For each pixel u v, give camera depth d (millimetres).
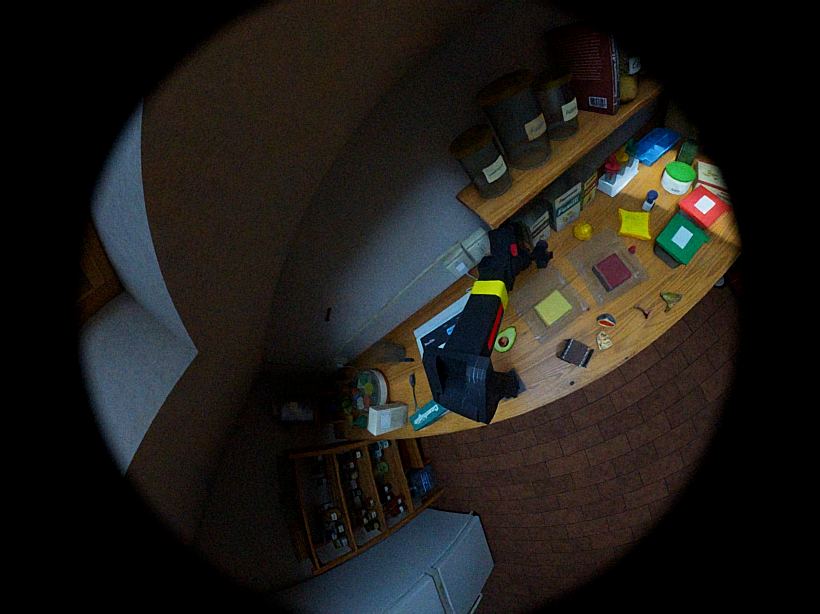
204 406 217
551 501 533
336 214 354
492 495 823
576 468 546
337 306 629
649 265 217
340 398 1203
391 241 463
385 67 116
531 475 725
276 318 579
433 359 192
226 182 91
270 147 110
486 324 195
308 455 722
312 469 810
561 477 582
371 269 528
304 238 375
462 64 139
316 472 839
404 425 686
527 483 713
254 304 348
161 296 82
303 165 190
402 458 1380
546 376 392
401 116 218
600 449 496
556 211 377
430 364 195
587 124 146
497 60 126
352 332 819
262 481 559
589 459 517
